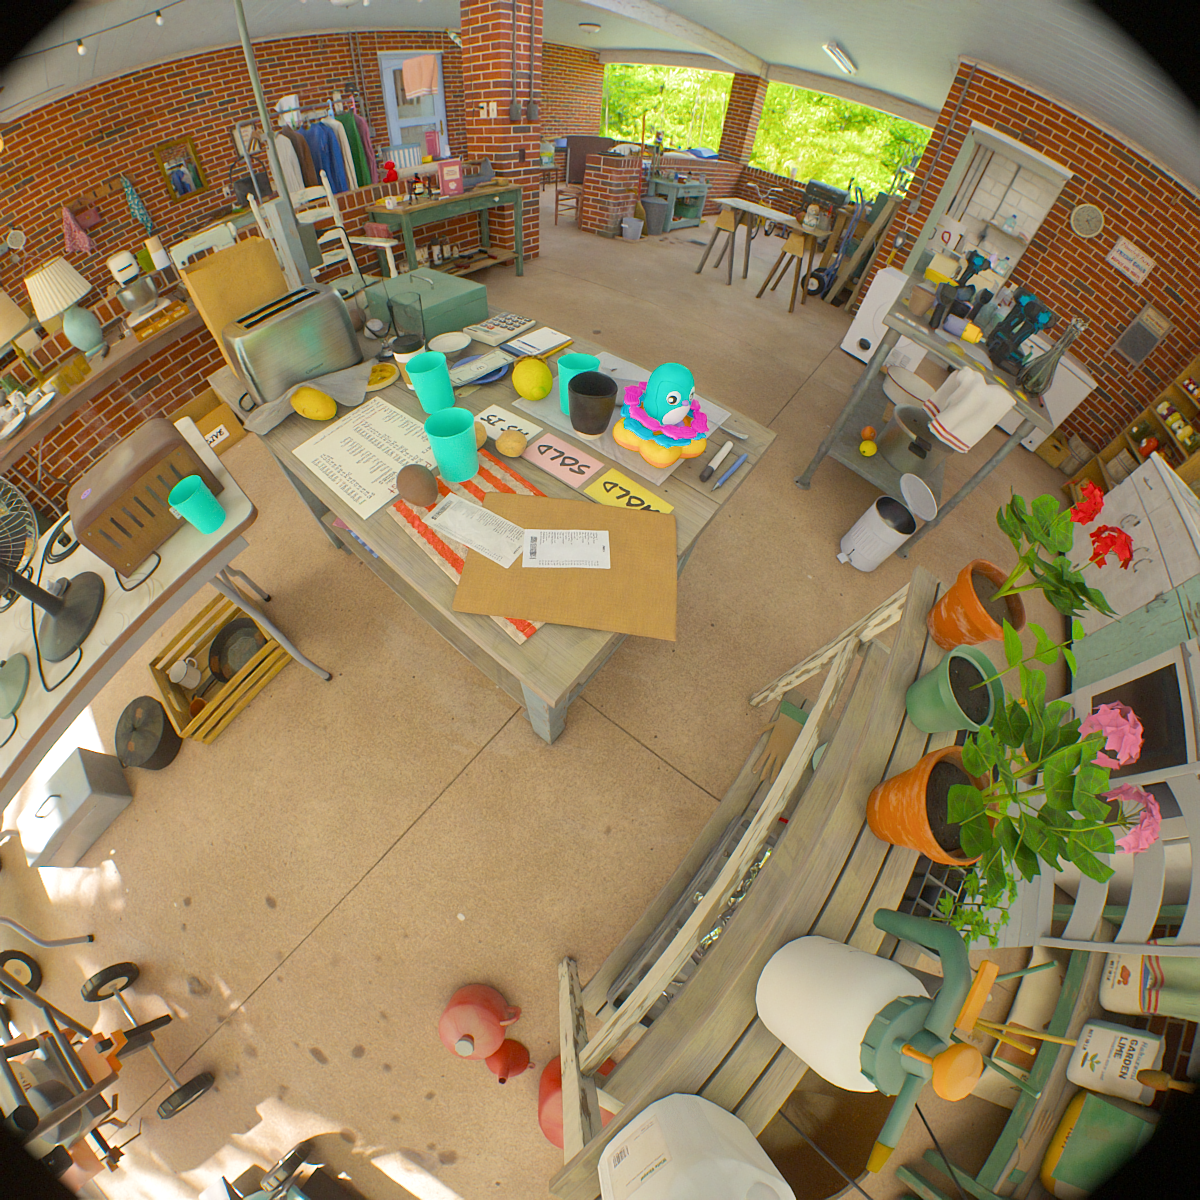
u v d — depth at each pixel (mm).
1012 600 485
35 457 1217
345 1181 470
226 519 656
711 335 2560
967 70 1090
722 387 2211
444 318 843
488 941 923
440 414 583
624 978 704
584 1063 422
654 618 545
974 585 496
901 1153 512
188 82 1450
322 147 1608
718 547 1618
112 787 882
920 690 483
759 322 2791
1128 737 170
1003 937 569
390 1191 477
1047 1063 445
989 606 478
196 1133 433
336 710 1205
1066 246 1523
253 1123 512
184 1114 458
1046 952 760
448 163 1840
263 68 1818
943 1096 121
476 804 1111
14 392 869
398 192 2052
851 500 1835
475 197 2119
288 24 1478
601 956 921
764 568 1584
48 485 1348
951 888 482
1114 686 944
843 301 3445
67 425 1310
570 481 655
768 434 764
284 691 1214
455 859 1028
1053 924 859
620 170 3034
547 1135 548
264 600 1371
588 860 1055
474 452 608
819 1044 215
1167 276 1043
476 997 774
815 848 417
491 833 1074
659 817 1124
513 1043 772
